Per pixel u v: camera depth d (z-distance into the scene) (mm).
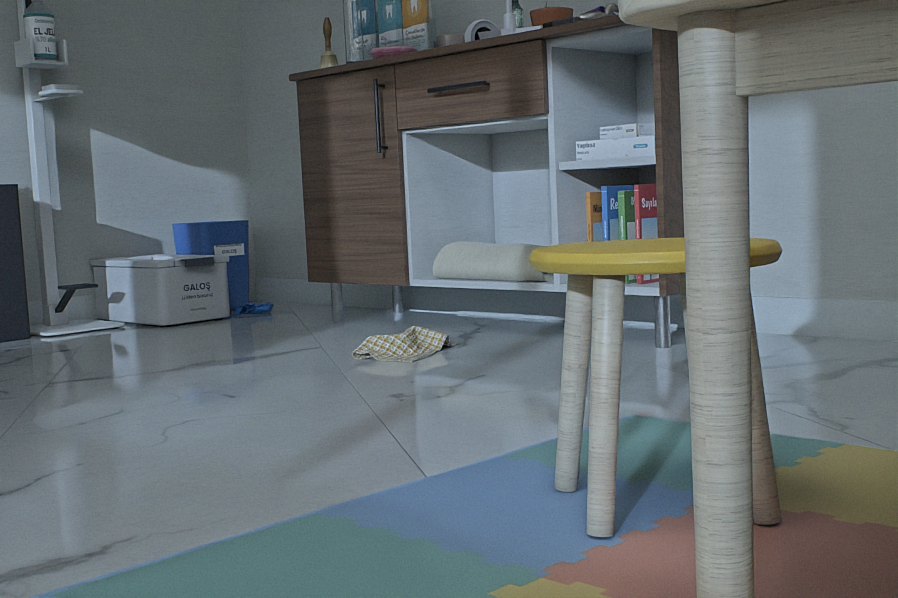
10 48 3316
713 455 800
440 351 2484
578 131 2544
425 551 1082
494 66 2562
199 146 3799
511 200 3033
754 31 757
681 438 1508
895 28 688
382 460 1487
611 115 2633
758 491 1108
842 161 2373
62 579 1068
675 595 937
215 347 2734
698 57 772
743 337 792
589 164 2434
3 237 3038
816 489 1233
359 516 1211
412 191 2855
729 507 801
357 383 2110
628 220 2437
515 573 1009
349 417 1788
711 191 778
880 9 694
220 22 3841
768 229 2515
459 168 2977
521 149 2988
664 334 2371
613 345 1090
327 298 3680
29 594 1030
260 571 1047
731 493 800
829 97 2379
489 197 3067
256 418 1815
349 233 3000
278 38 3743
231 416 1842
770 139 2488
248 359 2499
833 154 2386
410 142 2843
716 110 771
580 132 2550
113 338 3023
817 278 2442
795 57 737
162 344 2842
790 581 957
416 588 982
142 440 1686
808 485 1251
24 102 3353
